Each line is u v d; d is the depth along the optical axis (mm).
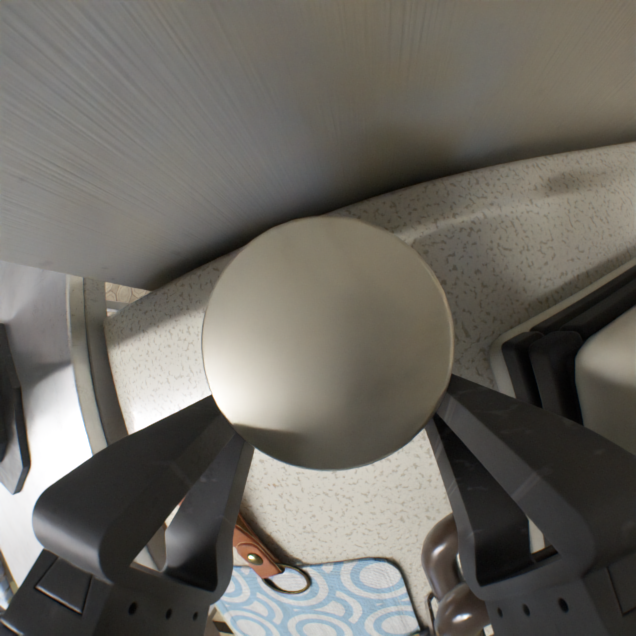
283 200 131
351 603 114
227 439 62
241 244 164
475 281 120
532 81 69
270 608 122
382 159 117
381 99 77
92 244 96
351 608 113
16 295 159
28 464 144
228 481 62
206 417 58
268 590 123
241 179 102
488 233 120
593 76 61
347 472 124
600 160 106
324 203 147
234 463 66
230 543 55
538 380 62
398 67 63
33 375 146
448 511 114
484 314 118
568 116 92
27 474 148
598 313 53
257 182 108
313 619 116
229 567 52
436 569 75
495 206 120
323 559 122
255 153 90
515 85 72
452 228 123
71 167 55
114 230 96
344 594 115
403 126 95
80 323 148
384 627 108
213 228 133
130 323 153
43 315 145
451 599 50
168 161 76
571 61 56
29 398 147
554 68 60
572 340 52
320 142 95
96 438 136
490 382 116
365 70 63
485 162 137
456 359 120
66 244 86
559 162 113
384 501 120
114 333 155
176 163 78
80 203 71
